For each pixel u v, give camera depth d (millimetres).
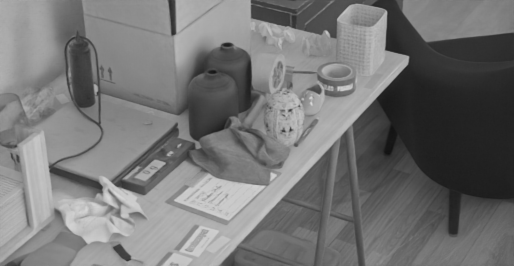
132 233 2410
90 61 2737
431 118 3368
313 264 3085
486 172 3368
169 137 2697
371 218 3704
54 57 3072
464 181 3418
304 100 2819
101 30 2827
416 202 3779
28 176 2317
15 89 2957
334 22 3718
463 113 3269
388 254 3537
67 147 2631
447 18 4996
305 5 3486
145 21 2727
